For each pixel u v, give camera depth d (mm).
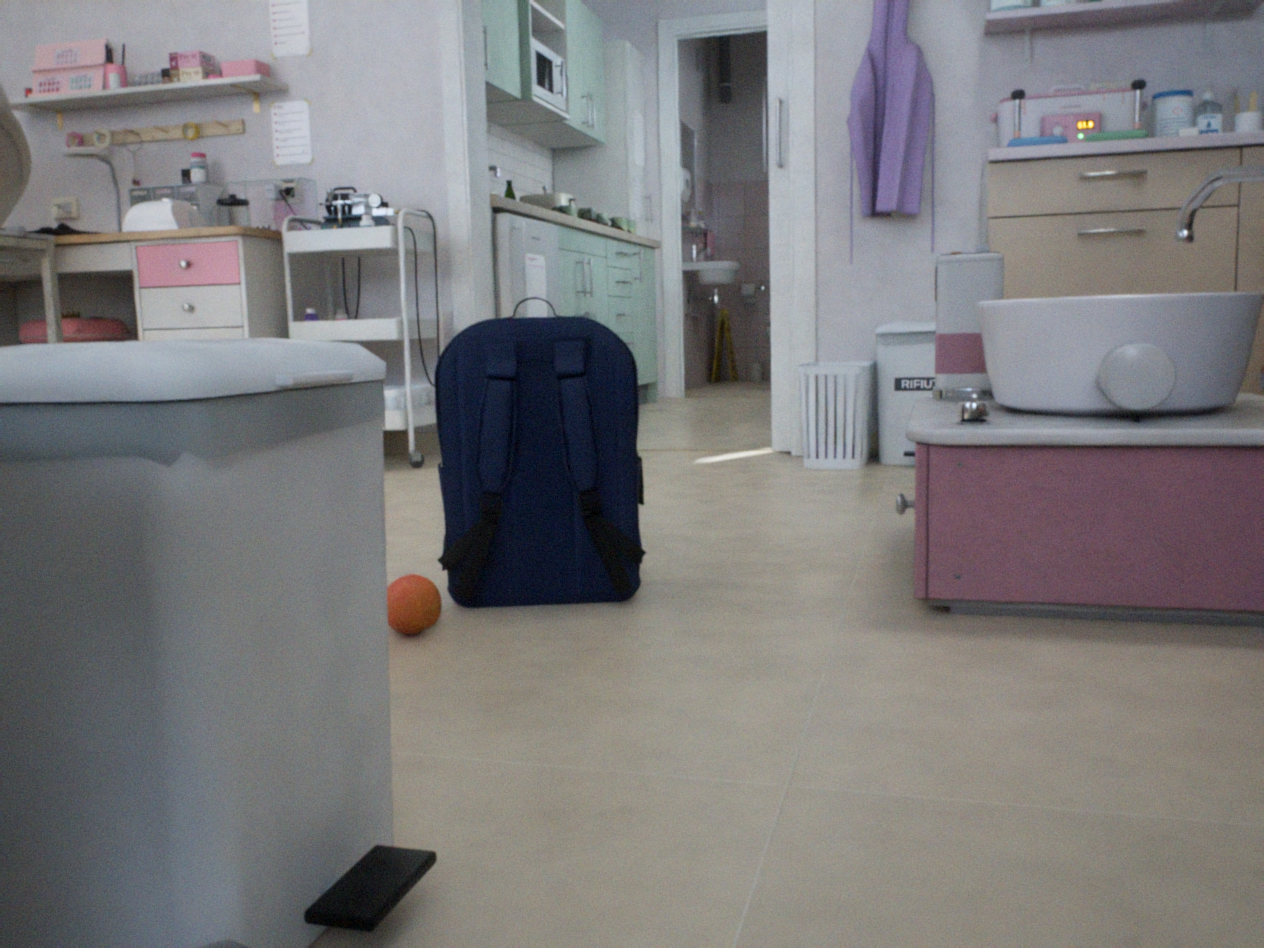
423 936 782
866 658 1400
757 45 8255
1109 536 1511
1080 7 3044
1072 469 1512
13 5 4146
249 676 689
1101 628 1506
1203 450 1466
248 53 3916
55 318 3491
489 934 782
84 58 4037
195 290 3447
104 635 653
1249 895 806
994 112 3294
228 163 3994
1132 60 3179
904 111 3279
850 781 1026
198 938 674
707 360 8355
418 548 2201
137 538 636
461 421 1671
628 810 977
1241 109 3123
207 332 3455
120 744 662
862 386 3174
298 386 725
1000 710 1201
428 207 3811
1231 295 1592
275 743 719
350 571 805
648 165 6562
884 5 3287
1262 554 1463
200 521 644
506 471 1628
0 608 671
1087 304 1609
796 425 3561
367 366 813
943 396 2090
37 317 4237
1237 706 1194
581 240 4941
